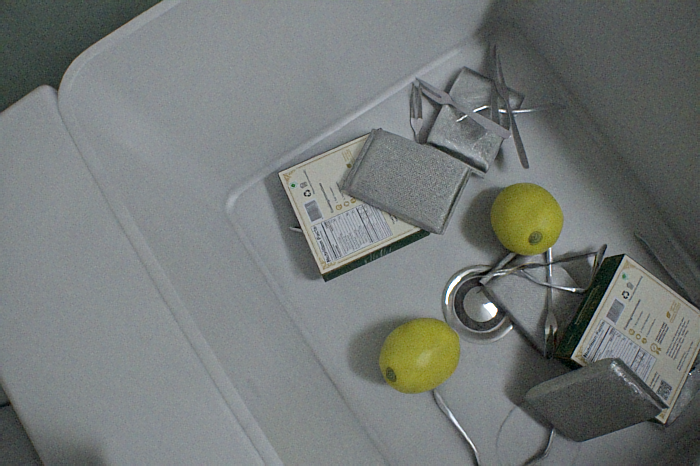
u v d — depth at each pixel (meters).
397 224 0.544
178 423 0.265
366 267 0.590
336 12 0.419
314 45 0.443
